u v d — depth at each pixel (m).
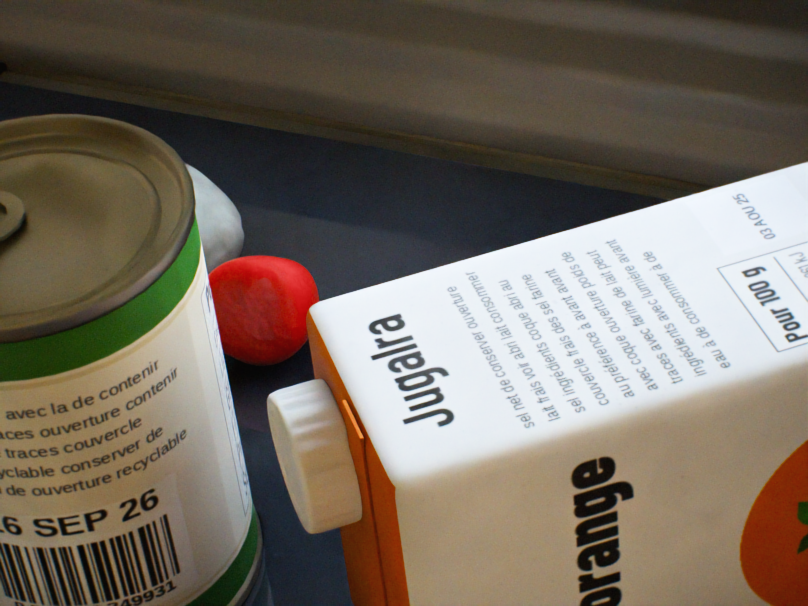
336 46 0.668
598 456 0.415
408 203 0.624
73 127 0.481
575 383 0.420
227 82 0.684
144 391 0.450
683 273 0.442
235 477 0.495
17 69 0.715
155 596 0.485
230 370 0.575
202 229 0.587
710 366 0.420
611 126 0.638
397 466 0.407
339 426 0.433
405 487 0.405
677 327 0.430
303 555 0.521
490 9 0.659
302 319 0.562
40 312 0.434
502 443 0.409
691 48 0.636
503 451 0.408
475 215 0.617
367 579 0.466
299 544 0.524
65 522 0.463
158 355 0.449
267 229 0.621
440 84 0.658
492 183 0.628
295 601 0.509
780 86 0.620
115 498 0.462
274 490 0.539
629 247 0.450
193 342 0.460
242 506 0.502
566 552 0.428
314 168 0.641
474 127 0.654
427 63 0.657
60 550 0.468
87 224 0.457
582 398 0.416
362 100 0.666
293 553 0.521
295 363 0.575
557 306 0.438
